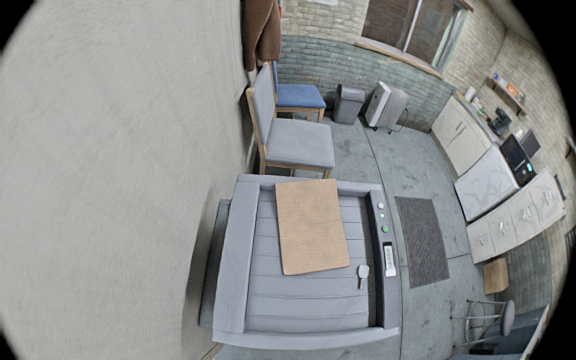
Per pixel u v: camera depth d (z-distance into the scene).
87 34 0.067
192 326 0.395
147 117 0.230
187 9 0.222
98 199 0.152
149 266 0.254
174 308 0.319
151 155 0.258
